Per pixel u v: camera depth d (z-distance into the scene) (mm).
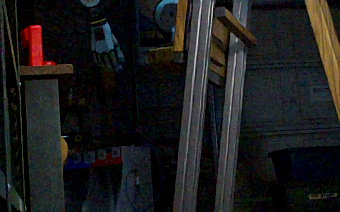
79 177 4284
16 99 1980
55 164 2017
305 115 6082
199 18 2006
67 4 5941
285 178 4469
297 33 6182
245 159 5946
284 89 6092
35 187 1999
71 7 5943
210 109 5872
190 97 1982
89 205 3986
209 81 2305
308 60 6125
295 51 6155
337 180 4384
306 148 4407
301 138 6049
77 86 5856
